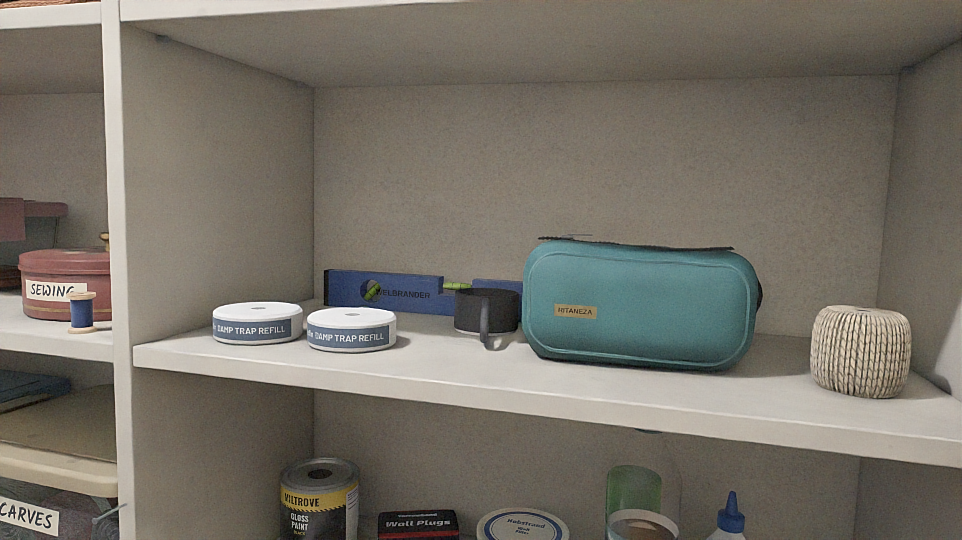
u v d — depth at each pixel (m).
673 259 0.595
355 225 0.958
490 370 0.595
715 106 0.802
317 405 1.008
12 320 0.754
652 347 0.595
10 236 0.934
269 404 0.889
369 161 0.942
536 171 0.874
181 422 0.725
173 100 0.684
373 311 0.706
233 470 0.821
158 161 0.669
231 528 0.824
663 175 0.828
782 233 0.795
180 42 0.689
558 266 0.607
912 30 0.559
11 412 0.914
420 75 0.830
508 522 0.811
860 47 0.622
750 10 0.516
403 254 0.941
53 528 0.759
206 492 0.773
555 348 0.623
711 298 0.580
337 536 0.845
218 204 0.763
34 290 0.758
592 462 0.892
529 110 0.868
